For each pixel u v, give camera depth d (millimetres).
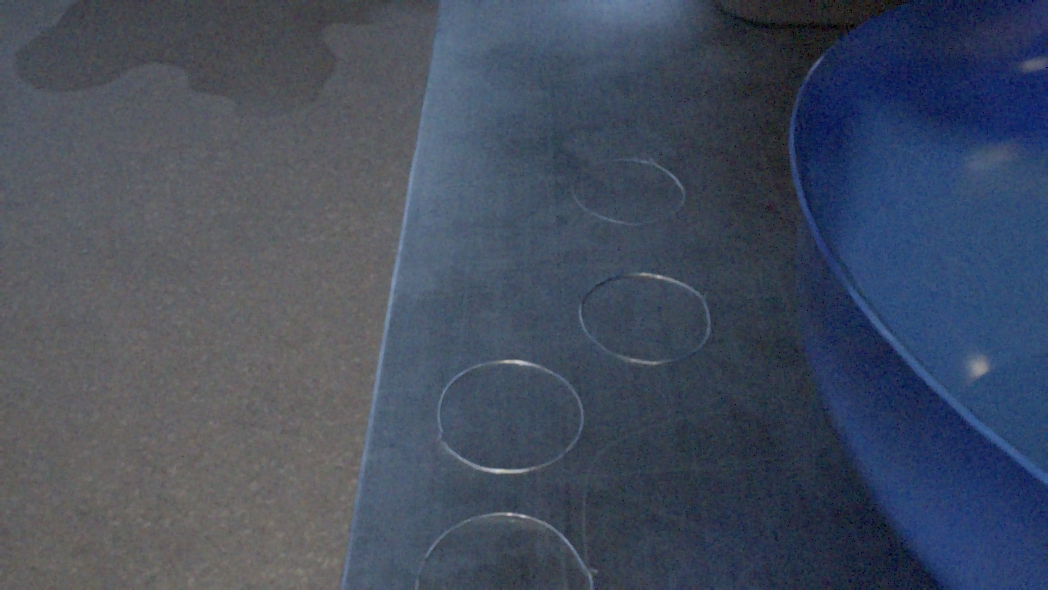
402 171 879
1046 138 425
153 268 766
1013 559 221
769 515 352
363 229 811
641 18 671
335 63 1035
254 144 908
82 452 622
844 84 346
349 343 705
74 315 722
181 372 679
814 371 296
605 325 429
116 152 893
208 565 561
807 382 404
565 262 462
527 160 530
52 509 588
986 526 224
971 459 217
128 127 927
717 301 443
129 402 656
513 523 347
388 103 972
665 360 413
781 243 477
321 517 588
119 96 971
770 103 584
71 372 677
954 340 403
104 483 604
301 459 622
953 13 380
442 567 333
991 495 217
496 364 409
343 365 688
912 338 390
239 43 1066
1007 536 219
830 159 355
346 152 901
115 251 781
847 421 272
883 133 387
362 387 672
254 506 593
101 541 571
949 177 417
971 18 386
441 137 546
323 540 575
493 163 527
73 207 826
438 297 441
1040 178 428
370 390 669
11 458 617
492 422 384
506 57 622
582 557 337
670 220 490
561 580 330
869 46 354
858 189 386
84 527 579
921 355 390
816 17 661
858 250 387
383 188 857
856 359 254
